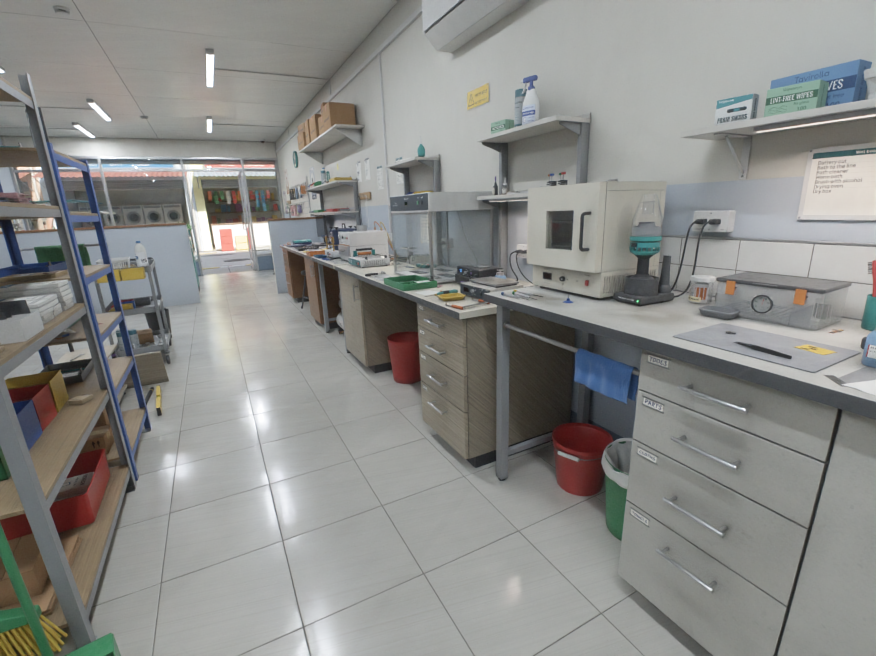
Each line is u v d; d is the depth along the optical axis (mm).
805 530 838
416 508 1761
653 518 1169
